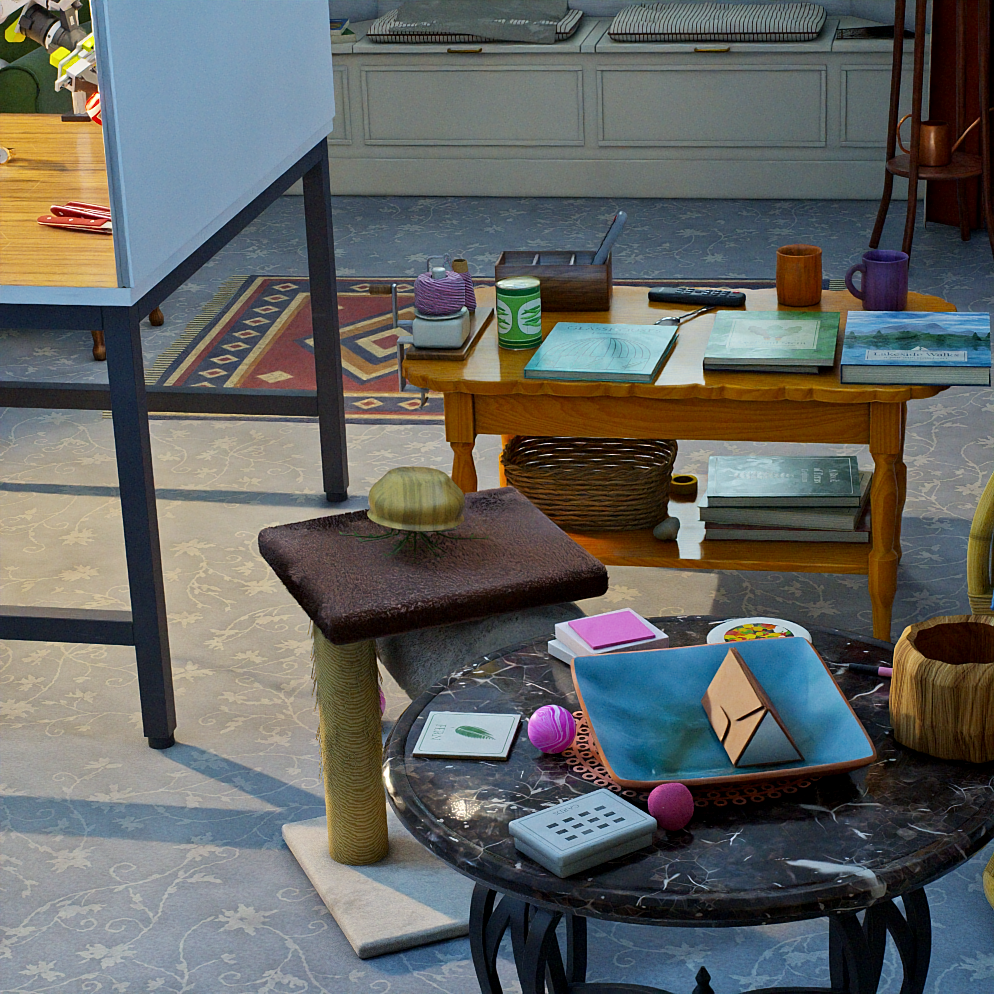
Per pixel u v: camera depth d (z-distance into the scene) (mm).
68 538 4904
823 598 4488
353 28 7428
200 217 4031
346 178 7334
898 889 2403
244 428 5469
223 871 3654
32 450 5390
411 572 3373
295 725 4093
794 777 2529
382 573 3373
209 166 4066
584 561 3377
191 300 6406
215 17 4069
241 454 5314
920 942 2542
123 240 3716
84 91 4386
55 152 4597
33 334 6184
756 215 6966
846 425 4092
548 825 2454
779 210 7007
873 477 4118
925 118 6970
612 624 2880
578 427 4180
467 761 2651
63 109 6548
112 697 4220
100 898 3595
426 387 4169
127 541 3907
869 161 7035
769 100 7033
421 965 3393
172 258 3923
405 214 7129
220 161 4121
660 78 7068
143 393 3845
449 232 6927
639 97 7099
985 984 3295
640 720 2705
